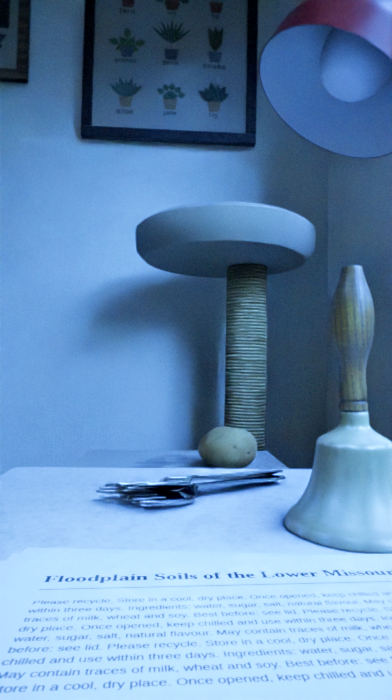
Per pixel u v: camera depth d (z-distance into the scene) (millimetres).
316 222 1127
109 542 256
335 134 444
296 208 1126
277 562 224
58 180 1094
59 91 1103
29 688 132
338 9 320
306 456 1101
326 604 184
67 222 1091
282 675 140
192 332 1098
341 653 152
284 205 1124
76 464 630
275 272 978
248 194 1120
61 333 1079
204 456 612
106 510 314
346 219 1011
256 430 890
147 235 803
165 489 342
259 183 1123
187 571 212
